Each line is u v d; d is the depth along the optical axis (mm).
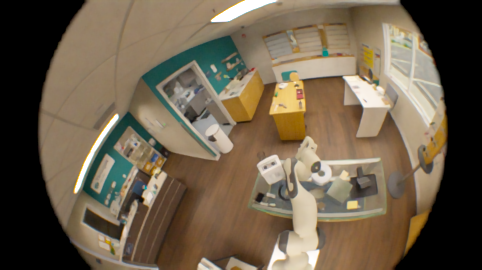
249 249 1157
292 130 2051
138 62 788
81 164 604
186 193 2444
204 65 2477
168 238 1613
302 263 213
